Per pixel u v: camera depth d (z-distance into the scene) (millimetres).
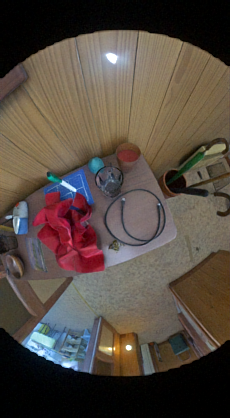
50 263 283
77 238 248
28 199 313
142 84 112
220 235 1091
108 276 1008
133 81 103
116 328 839
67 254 244
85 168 332
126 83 106
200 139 429
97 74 73
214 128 313
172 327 812
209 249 1062
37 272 272
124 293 974
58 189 318
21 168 190
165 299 955
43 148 186
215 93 92
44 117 114
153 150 439
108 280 1000
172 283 962
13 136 97
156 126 272
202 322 230
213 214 1133
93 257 286
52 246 257
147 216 315
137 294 974
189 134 359
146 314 908
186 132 338
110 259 295
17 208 256
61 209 246
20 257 275
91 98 123
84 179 324
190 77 70
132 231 308
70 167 325
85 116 163
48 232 269
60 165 287
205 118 237
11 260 240
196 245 1072
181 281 915
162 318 882
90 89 102
